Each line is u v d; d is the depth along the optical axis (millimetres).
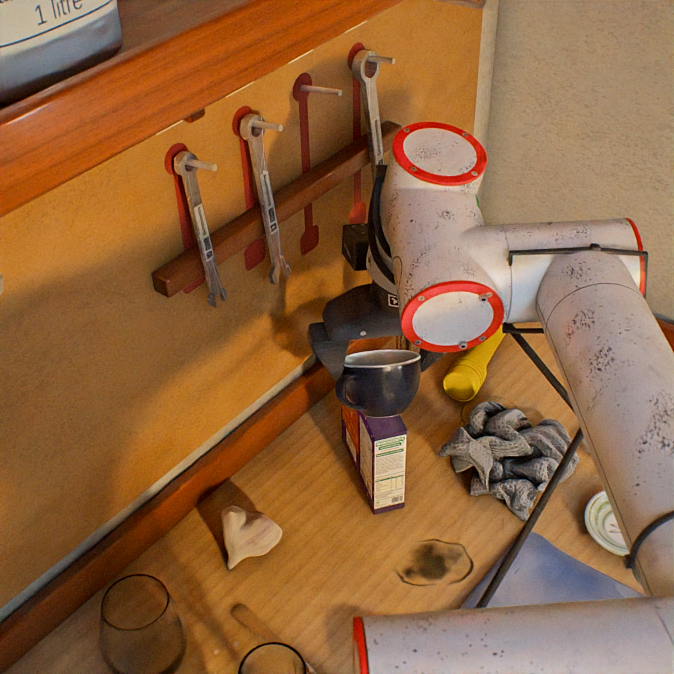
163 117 630
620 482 594
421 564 1101
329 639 1033
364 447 1130
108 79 582
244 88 944
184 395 1066
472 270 752
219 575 1095
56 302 865
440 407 1286
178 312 1001
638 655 447
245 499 1176
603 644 452
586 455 1219
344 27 738
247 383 1152
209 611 1061
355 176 1155
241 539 1082
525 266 762
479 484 1146
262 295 1105
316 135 1064
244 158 985
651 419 604
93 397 952
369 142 1105
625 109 1250
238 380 1135
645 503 567
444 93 1238
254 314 1107
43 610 1017
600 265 739
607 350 664
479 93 1340
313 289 1183
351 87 1079
